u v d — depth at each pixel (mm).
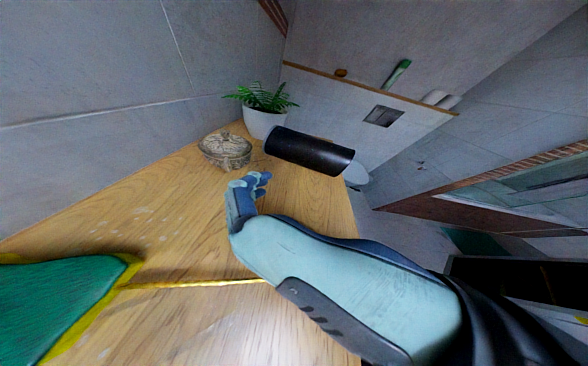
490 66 779
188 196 192
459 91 901
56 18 106
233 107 418
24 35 97
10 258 102
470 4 611
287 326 117
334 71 888
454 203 1026
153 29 166
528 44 691
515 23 641
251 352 102
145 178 199
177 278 124
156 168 218
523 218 1109
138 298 110
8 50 94
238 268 140
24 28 96
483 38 692
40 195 129
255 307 121
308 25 725
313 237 52
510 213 1061
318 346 112
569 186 664
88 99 136
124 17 140
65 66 117
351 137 1169
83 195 158
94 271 101
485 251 1253
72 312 86
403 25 686
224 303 119
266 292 131
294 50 820
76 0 111
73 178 145
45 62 108
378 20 682
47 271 95
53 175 132
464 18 645
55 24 107
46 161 125
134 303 107
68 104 126
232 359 98
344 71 825
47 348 75
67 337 83
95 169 160
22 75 101
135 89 170
